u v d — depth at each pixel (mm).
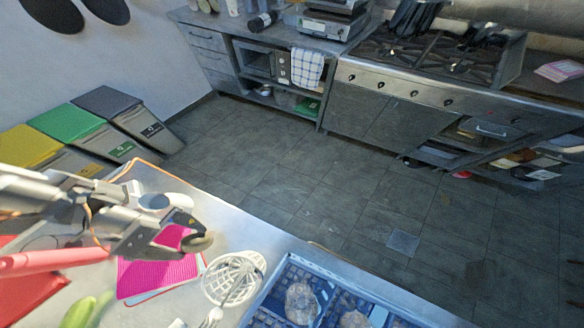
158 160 1569
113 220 313
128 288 430
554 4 896
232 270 454
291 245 484
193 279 440
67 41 1037
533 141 992
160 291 430
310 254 473
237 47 1324
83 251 422
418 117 1119
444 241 1288
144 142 1500
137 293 425
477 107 920
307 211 1400
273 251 476
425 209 1408
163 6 1283
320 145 1730
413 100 1035
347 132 1545
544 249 1262
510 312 1084
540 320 1065
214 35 1273
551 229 1332
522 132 933
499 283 1159
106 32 1138
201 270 452
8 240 608
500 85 842
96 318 406
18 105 1032
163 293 429
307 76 1162
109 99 1160
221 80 1711
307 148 1711
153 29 1314
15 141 983
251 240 490
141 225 274
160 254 350
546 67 850
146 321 403
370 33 1095
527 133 927
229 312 411
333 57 1021
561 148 989
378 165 1615
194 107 1984
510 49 1011
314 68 1090
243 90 1749
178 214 366
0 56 900
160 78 1544
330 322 402
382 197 1459
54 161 987
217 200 549
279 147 1717
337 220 1364
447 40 1037
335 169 1593
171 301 422
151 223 298
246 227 508
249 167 1603
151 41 1346
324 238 1298
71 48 1064
